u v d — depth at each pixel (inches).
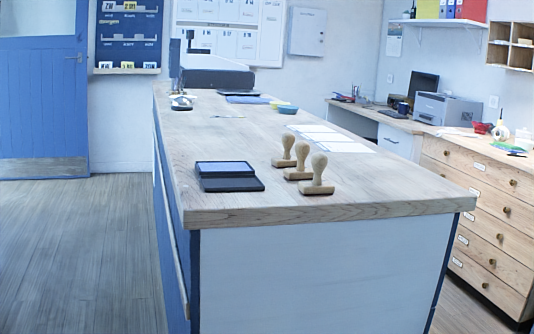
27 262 82.85
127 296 76.24
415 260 32.69
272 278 29.29
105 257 89.41
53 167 134.13
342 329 32.76
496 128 84.70
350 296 31.85
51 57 123.48
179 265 32.88
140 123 144.88
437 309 77.95
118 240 97.84
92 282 79.26
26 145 128.96
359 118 157.94
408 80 143.70
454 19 103.58
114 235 100.14
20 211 107.52
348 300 31.93
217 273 27.97
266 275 29.08
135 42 135.26
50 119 129.27
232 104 70.08
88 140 141.35
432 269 33.62
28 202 114.14
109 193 127.02
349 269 30.97
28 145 129.19
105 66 131.17
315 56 155.02
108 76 136.86
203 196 27.95
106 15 129.69
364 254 30.94
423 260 32.96
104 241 96.59
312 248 29.44
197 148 40.13
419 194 31.38
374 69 163.21
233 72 91.11
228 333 29.76
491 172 75.43
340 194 30.21
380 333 34.23
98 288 77.54
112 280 80.91
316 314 31.46
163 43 138.75
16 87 122.40
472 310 77.35
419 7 122.54
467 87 114.79
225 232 27.21
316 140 47.07
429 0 118.58
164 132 46.12
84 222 105.43
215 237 27.12
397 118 118.58
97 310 70.77
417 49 137.26
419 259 32.79
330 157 40.32
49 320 65.76
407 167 38.90
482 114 109.47
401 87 148.16
